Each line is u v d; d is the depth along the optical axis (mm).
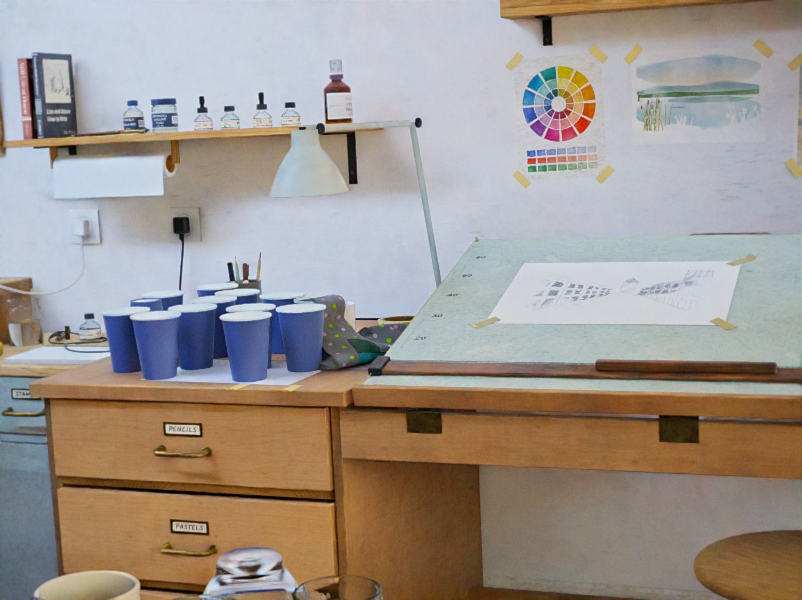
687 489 2846
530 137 2861
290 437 2249
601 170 2817
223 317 2328
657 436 2035
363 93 2983
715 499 2827
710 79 2713
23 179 3332
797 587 1834
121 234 3253
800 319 2217
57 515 2454
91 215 3265
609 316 2334
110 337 2451
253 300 2658
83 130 3251
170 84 3151
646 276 2485
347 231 3042
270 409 2255
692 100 2732
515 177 2884
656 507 2875
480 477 3009
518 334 2320
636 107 2774
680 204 2770
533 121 2854
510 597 2850
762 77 2677
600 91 2795
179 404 2317
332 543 2249
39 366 2821
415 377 2213
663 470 2038
